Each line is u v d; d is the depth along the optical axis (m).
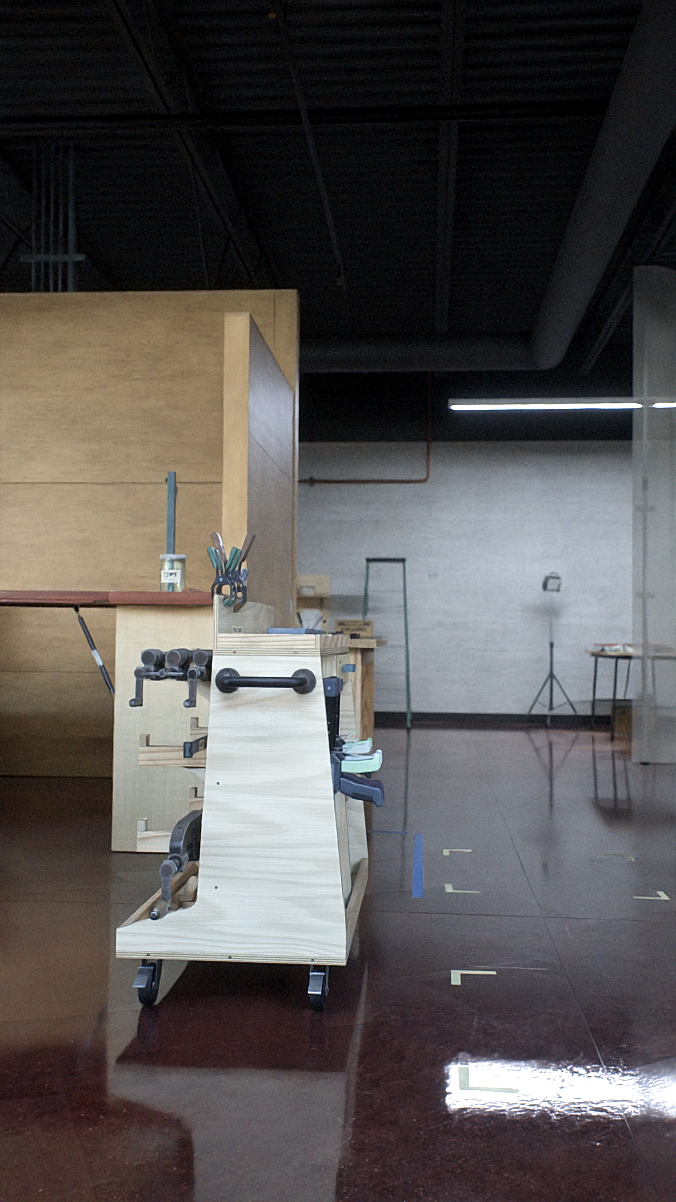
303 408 12.186
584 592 11.849
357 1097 2.144
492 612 11.925
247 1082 2.211
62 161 7.274
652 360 11.877
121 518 6.940
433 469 12.037
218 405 6.912
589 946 3.214
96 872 4.140
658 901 3.782
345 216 8.513
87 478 6.968
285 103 6.721
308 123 5.650
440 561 11.993
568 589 11.864
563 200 8.118
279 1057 2.342
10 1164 1.870
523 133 7.061
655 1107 2.122
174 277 10.017
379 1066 2.299
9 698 6.958
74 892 3.817
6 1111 2.074
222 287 10.286
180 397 6.935
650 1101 2.148
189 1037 2.453
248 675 2.626
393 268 9.695
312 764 2.605
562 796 6.279
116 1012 2.611
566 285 7.196
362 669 6.454
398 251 9.240
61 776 6.923
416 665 11.974
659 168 7.559
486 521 11.966
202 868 2.619
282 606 6.419
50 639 6.950
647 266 8.175
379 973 2.929
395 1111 2.084
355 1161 1.887
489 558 11.949
